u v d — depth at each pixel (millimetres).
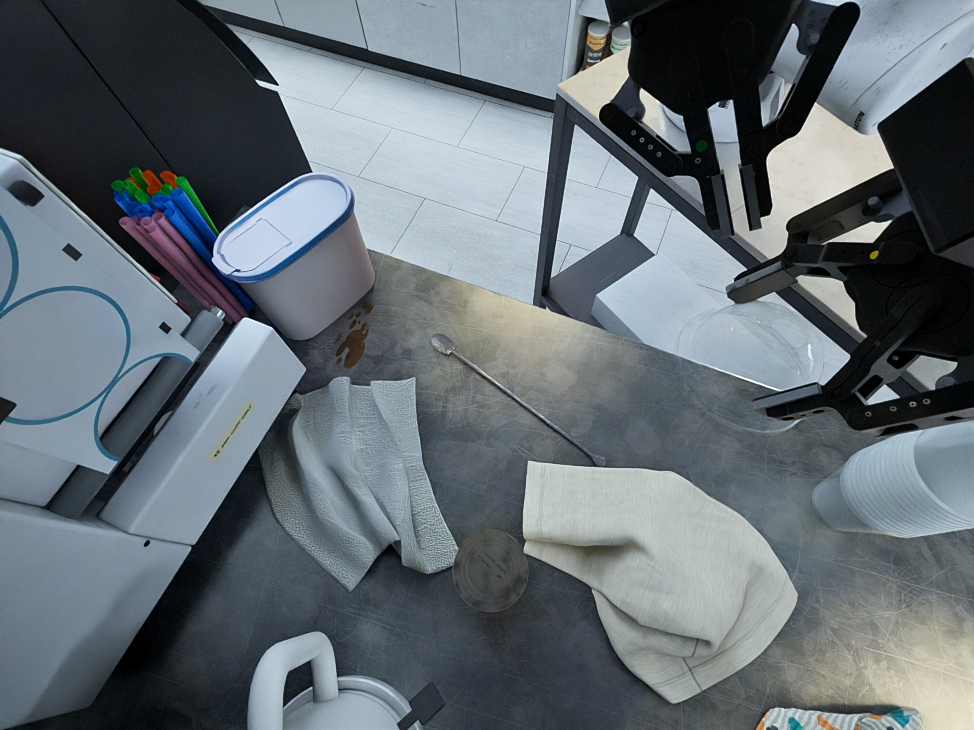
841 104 669
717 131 855
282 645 410
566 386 694
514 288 1802
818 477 634
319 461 650
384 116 2195
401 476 630
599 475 636
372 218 1953
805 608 573
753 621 563
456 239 1902
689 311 1376
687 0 258
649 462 647
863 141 867
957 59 641
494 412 680
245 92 813
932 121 189
